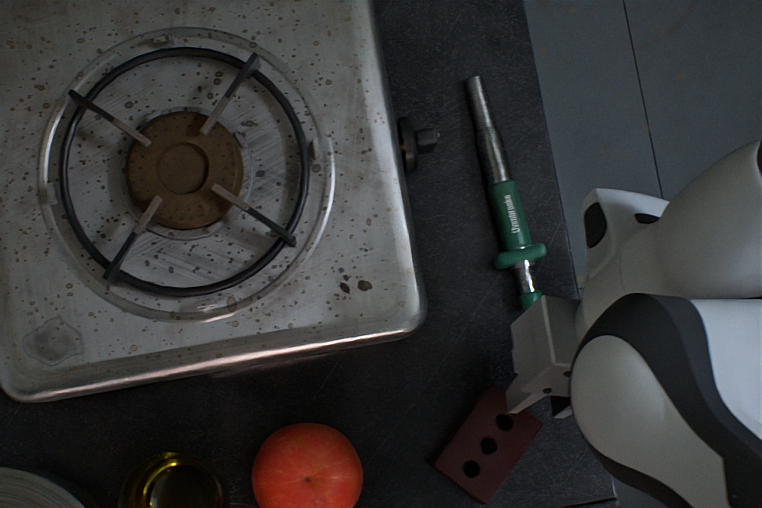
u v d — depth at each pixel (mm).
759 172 735
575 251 1945
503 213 1073
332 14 1015
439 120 1102
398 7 1112
